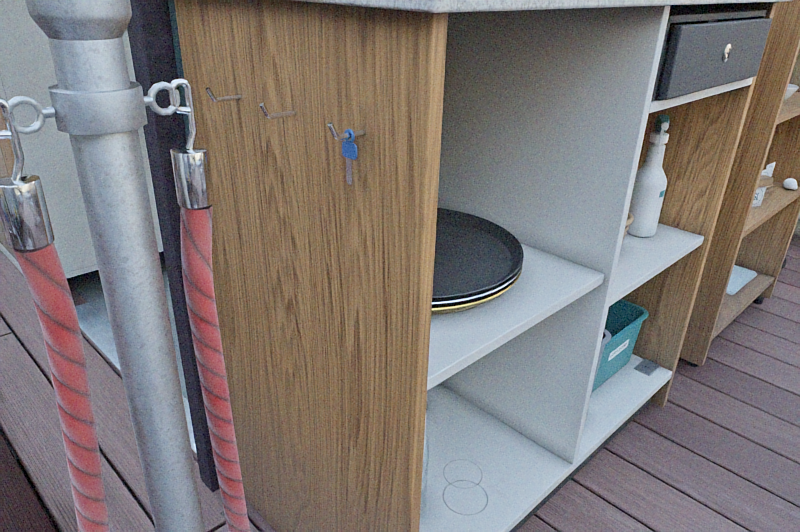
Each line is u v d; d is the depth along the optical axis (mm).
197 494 652
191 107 517
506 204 1085
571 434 1135
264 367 957
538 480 1120
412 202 598
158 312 538
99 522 605
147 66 849
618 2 675
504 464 1154
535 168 1018
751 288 1868
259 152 777
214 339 615
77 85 437
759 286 1881
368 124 611
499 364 1218
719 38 933
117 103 446
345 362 778
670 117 1273
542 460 1166
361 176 643
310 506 988
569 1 609
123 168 472
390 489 791
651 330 1451
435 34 521
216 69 792
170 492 617
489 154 1079
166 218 960
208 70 808
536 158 1011
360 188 650
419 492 771
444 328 817
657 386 1393
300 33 646
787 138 1807
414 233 610
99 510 599
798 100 1553
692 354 1628
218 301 1009
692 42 868
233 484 722
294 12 643
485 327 822
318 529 992
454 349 772
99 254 501
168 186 930
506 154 1053
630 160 895
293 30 653
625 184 912
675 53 845
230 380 1074
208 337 609
